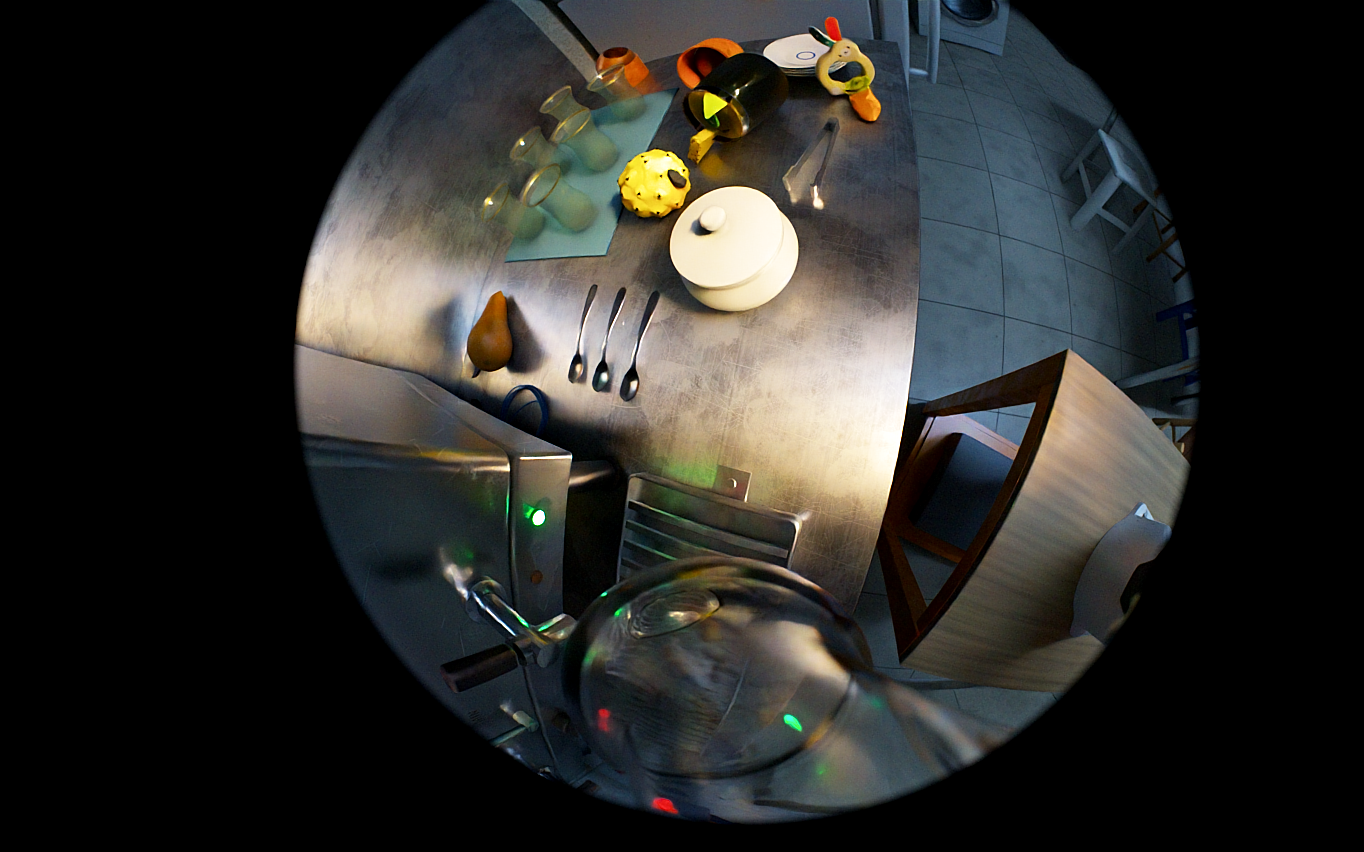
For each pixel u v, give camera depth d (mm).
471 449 150
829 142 319
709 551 266
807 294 300
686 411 313
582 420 343
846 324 287
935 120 1144
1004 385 428
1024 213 988
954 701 584
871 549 251
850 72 330
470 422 204
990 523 287
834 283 295
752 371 302
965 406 617
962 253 1051
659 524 298
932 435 869
